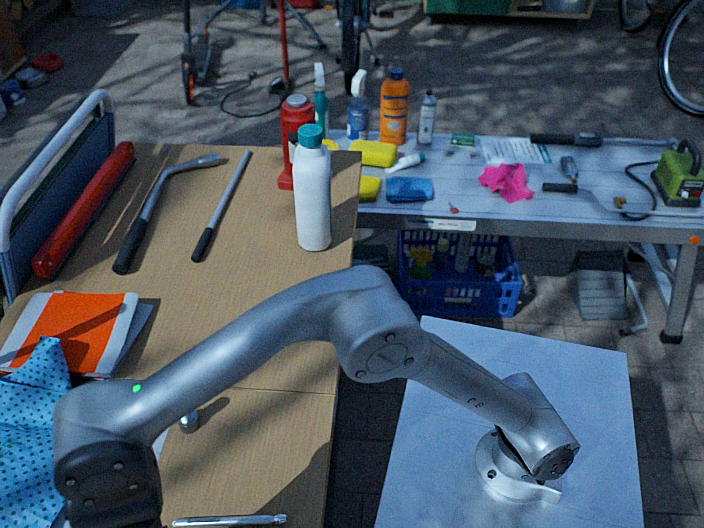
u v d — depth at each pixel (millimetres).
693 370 1851
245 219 1208
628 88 3297
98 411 418
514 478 734
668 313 1860
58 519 750
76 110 1182
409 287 2048
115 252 1134
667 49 3145
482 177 1740
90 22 4066
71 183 1219
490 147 1894
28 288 1062
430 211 1648
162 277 1083
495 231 1658
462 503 733
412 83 3337
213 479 792
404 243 2190
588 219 1621
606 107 3130
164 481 790
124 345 943
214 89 3290
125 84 3346
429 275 2003
